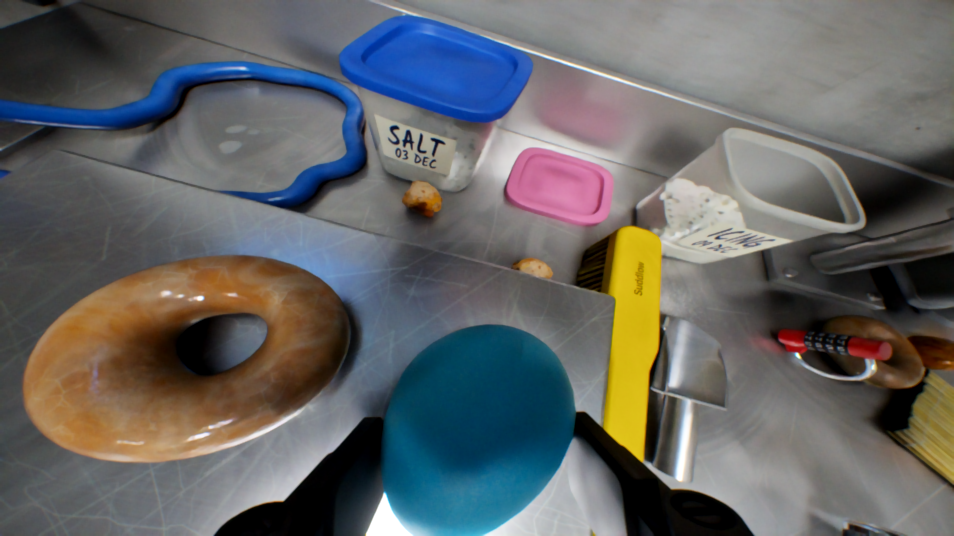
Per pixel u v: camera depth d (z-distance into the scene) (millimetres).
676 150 331
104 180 137
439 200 260
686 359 243
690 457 194
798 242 346
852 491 228
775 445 234
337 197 268
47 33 296
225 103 296
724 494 210
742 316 290
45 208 127
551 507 110
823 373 261
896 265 333
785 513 212
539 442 69
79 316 87
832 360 280
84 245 123
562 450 75
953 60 219
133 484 92
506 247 277
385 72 195
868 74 239
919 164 298
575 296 155
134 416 79
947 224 249
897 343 278
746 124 286
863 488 231
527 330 141
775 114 284
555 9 245
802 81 253
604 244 265
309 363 95
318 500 58
